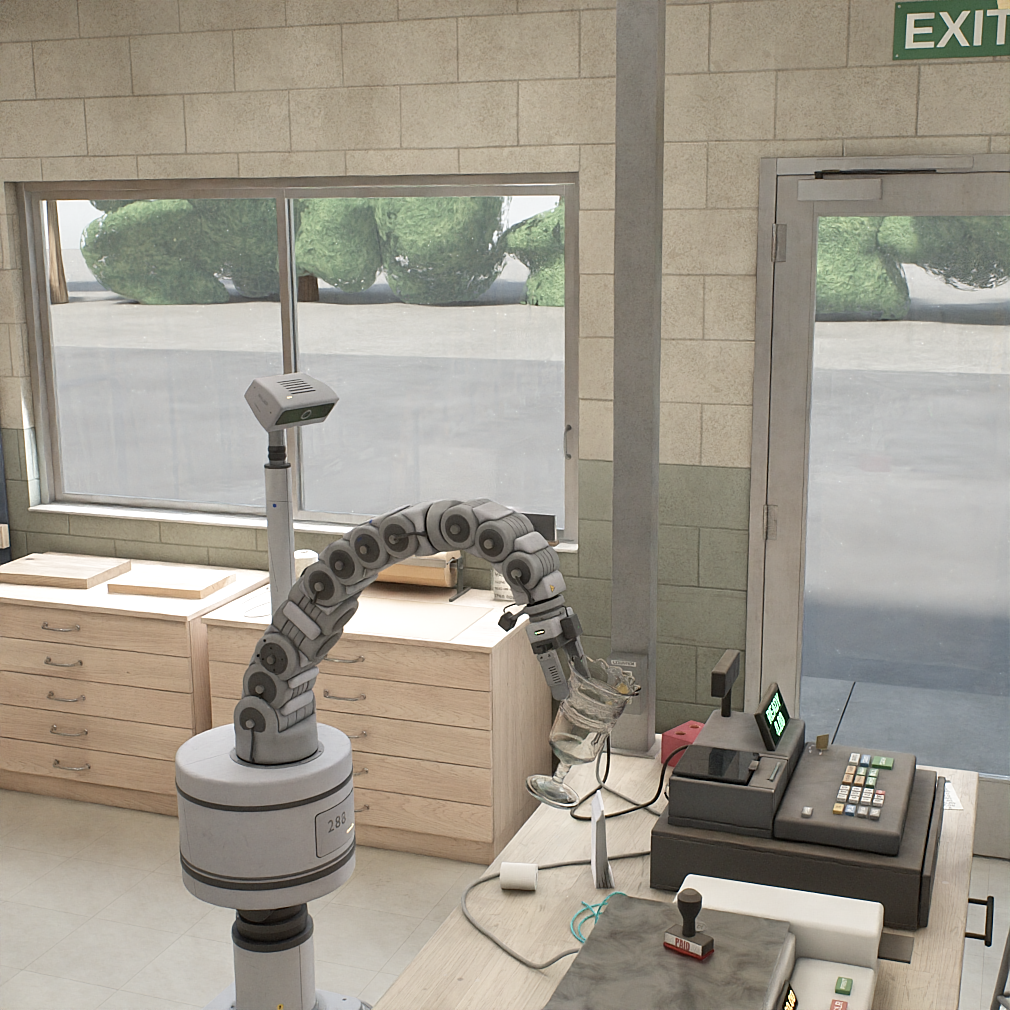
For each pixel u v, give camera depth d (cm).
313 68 463.9
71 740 480.6
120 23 484.5
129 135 492.2
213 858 263.4
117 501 538.1
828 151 414.4
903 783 235.0
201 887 266.8
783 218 421.7
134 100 488.8
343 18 456.8
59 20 492.3
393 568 471.5
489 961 207.9
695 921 196.9
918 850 219.2
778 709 247.7
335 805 268.4
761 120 419.0
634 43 258.7
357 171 466.0
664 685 466.3
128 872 435.1
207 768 265.3
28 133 506.0
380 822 445.0
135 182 502.7
